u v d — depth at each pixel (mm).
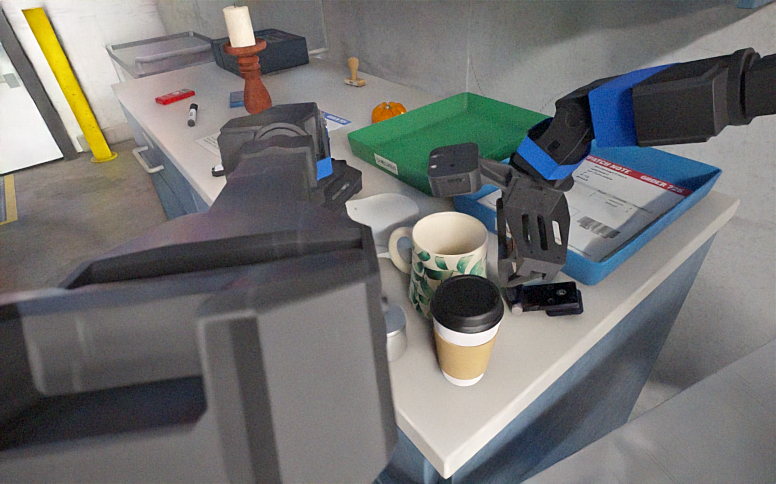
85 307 83
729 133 695
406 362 462
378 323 87
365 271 83
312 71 1398
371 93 1183
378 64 1364
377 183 778
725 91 258
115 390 82
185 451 64
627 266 563
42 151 3125
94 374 84
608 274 542
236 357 68
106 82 3263
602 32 788
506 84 1006
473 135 914
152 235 161
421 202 718
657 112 270
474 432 395
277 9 1749
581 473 423
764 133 659
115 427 66
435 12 1089
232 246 150
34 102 2958
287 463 86
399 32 1226
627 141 299
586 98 321
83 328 83
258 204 195
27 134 3031
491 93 1052
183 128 1059
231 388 66
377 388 86
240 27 694
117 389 83
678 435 447
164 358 85
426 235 514
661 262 565
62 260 2210
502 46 972
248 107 769
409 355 470
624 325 598
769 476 411
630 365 758
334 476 87
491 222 622
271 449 81
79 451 62
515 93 996
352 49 1443
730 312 806
